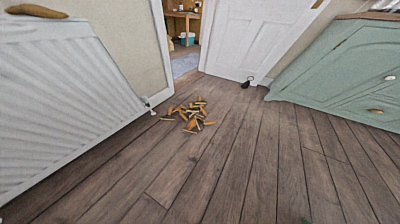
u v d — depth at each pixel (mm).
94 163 579
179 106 987
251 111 1017
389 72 615
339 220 486
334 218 490
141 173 561
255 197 524
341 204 531
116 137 704
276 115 1002
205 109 984
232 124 872
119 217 438
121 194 492
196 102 1041
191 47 2754
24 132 309
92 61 345
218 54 1281
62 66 298
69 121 385
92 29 303
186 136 752
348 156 737
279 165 652
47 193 475
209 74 1578
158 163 605
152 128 780
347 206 527
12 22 121
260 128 864
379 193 581
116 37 452
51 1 288
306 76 818
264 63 1128
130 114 631
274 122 929
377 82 668
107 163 584
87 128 455
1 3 240
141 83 705
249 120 923
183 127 809
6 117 268
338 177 627
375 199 559
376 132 939
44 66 273
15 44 225
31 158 353
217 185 549
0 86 238
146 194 500
